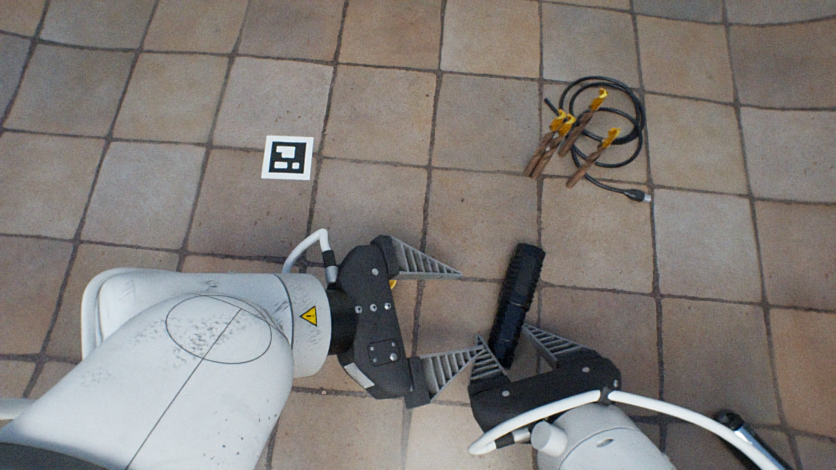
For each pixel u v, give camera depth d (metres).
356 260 0.373
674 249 0.545
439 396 0.493
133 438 0.134
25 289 0.517
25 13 0.627
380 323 0.360
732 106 0.607
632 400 0.304
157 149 0.572
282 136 0.579
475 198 0.560
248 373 0.175
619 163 0.572
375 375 0.341
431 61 0.616
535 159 0.528
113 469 0.125
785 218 0.560
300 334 0.292
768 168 0.580
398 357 0.358
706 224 0.556
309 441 0.478
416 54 0.619
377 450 0.476
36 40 0.616
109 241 0.536
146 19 0.632
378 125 0.587
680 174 0.575
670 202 0.563
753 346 0.513
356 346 0.339
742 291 0.532
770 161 0.584
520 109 0.597
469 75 0.611
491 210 0.556
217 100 0.593
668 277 0.535
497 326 0.488
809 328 0.521
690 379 0.502
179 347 0.168
